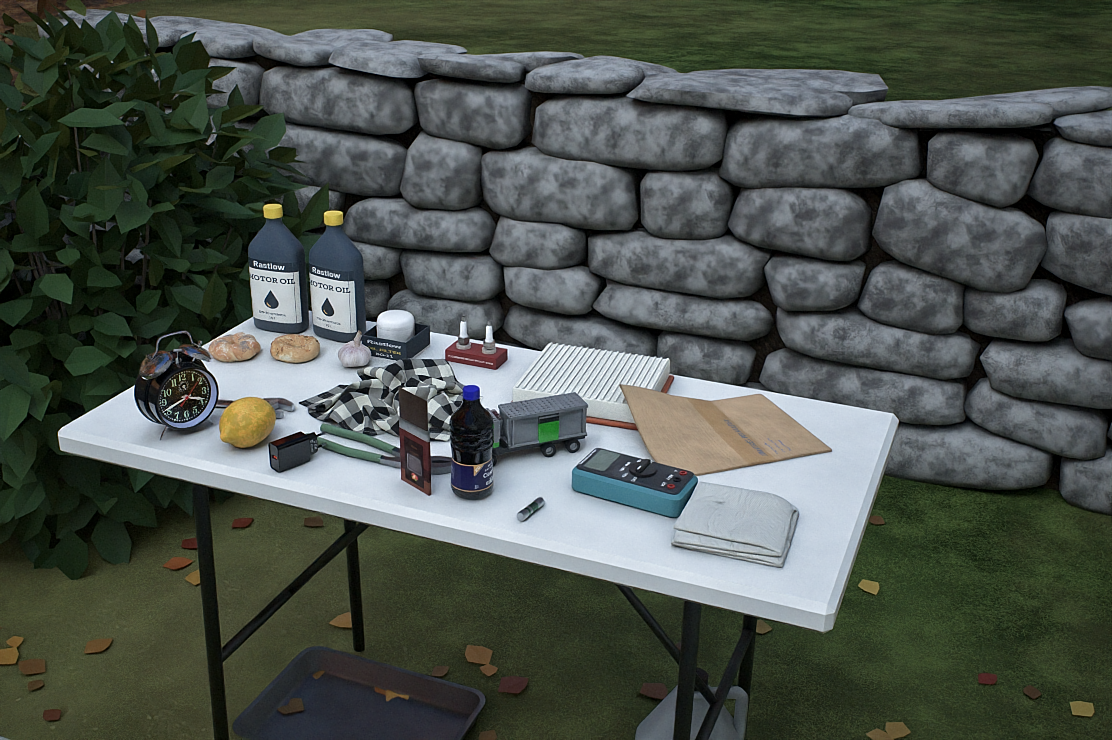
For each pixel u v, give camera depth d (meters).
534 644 2.678
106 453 1.917
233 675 2.562
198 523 2.006
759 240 3.278
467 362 2.198
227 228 3.236
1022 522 3.187
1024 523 3.183
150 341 3.781
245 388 2.093
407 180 3.601
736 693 2.098
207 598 2.059
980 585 2.919
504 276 3.634
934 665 2.638
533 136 3.473
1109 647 2.708
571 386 2.031
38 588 2.833
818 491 1.809
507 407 1.870
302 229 3.236
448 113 3.495
